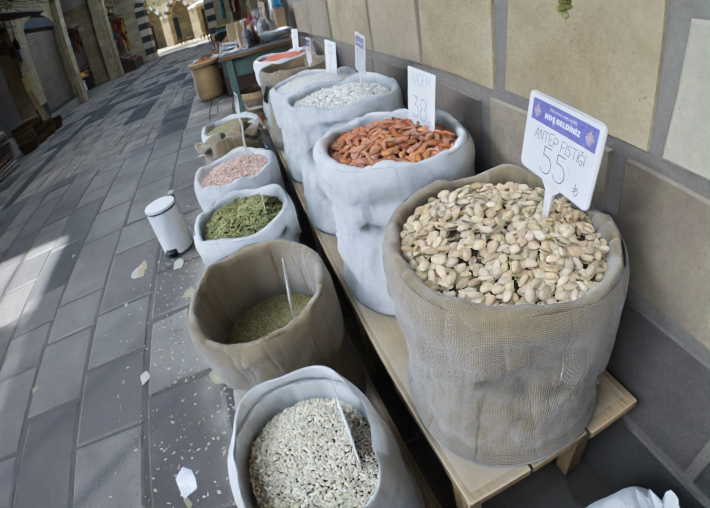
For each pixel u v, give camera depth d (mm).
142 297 1652
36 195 3068
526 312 427
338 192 757
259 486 596
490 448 614
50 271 1892
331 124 979
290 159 1445
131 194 2624
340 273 1052
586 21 526
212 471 1006
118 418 1127
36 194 3094
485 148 924
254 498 611
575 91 608
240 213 1141
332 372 707
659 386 664
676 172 502
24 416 1083
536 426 572
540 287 481
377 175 708
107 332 1464
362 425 688
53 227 2379
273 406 715
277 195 1233
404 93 1210
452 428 608
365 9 1245
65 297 1678
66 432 1055
